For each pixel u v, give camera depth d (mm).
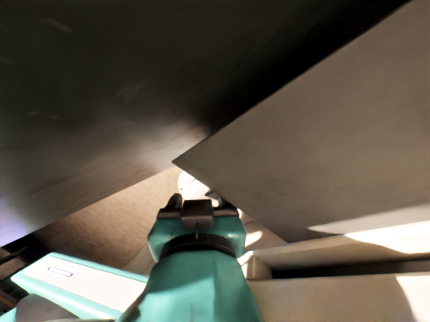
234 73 67
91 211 1692
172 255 104
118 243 1893
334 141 89
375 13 102
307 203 130
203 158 110
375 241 139
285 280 146
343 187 113
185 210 138
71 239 2305
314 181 112
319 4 52
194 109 82
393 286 102
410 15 54
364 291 108
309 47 92
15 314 273
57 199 99
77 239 2233
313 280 132
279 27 52
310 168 105
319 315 109
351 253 153
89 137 51
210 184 128
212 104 91
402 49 60
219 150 104
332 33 91
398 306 93
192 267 92
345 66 66
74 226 2032
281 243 188
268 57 71
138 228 1577
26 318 268
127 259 2056
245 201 138
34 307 283
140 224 1528
